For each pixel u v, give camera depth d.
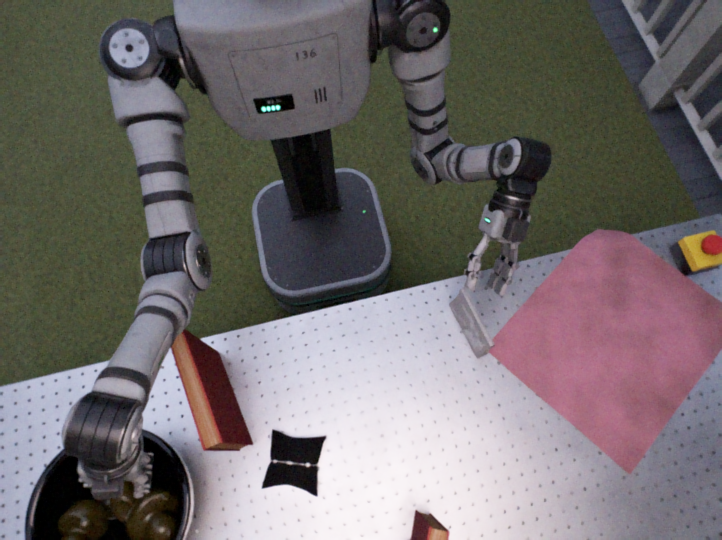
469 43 2.238
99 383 0.563
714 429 0.917
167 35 0.737
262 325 0.983
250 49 0.733
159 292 0.705
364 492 0.882
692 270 0.982
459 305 0.944
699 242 0.981
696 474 0.891
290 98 0.843
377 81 2.170
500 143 0.840
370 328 0.980
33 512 0.761
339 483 0.887
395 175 2.016
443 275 1.875
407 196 1.985
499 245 1.914
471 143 2.065
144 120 0.755
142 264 0.752
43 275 1.877
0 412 0.929
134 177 2.015
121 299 1.845
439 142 1.036
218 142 2.069
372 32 0.778
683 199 1.978
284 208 1.676
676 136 2.075
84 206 1.972
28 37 2.253
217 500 0.879
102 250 1.910
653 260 1.025
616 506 0.874
